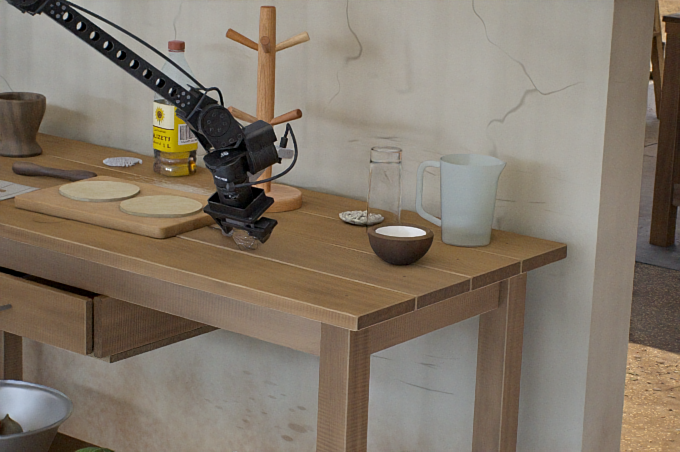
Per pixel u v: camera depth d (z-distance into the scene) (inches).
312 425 143.36
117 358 123.92
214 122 113.62
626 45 122.00
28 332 125.96
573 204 124.30
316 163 138.35
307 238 122.71
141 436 156.33
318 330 110.65
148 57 147.80
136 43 148.40
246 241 121.09
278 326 112.72
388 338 112.88
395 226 118.43
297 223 126.85
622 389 130.93
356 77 134.42
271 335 113.23
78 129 154.62
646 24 123.74
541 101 124.49
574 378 126.75
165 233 121.01
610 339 127.97
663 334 215.77
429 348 134.50
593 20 120.78
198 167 144.22
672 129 253.42
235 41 141.45
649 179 302.81
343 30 134.43
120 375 156.67
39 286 124.55
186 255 117.12
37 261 126.18
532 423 129.72
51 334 124.44
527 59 124.62
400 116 132.45
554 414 128.36
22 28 156.91
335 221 127.83
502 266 117.32
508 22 125.08
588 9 120.88
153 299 119.45
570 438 127.85
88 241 119.77
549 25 123.02
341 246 120.90
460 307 119.05
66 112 155.21
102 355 122.65
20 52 157.61
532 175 126.02
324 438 110.91
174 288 118.01
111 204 126.70
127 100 150.22
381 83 133.03
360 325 105.50
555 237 125.70
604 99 121.30
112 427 158.51
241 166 115.48
